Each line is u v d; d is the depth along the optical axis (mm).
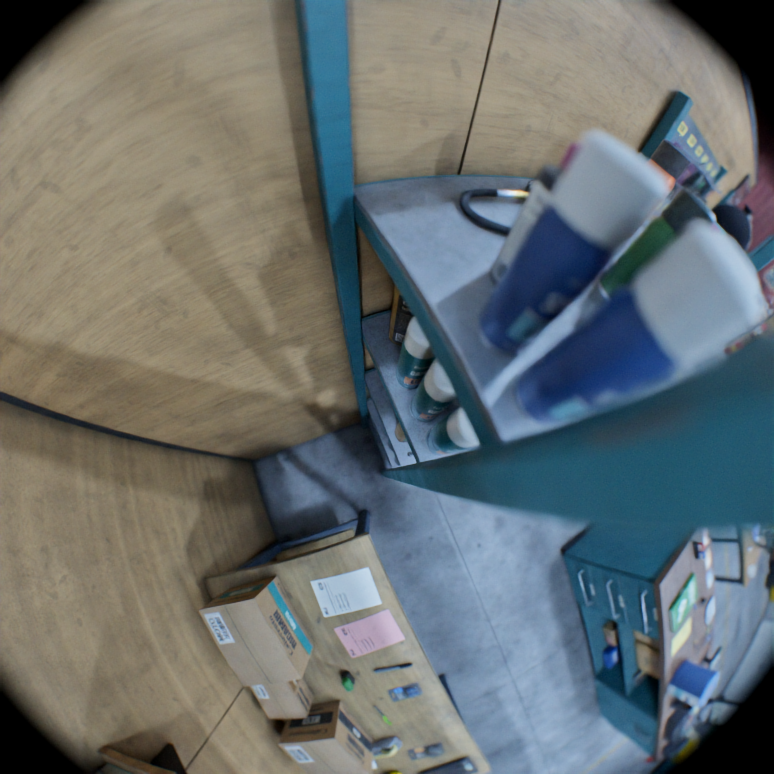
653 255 148
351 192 267
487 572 1393
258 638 462
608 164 53
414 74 160
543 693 925
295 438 1490
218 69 98
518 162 311
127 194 158
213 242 284
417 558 1440
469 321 207
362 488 1597
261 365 632
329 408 1206
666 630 412
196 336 429
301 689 492
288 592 676
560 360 126
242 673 406
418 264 228
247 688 470
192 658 393
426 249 236
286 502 1546
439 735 426
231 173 211
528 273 123
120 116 84
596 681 803
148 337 361
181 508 762
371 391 899
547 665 1046
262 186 246
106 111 70
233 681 449
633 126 205
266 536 1343
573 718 713
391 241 239
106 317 271
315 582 695
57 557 216
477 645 1184
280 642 465
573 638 1119
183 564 622
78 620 177
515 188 307
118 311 279
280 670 426
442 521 1527
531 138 263
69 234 140
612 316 85
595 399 112
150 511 598
